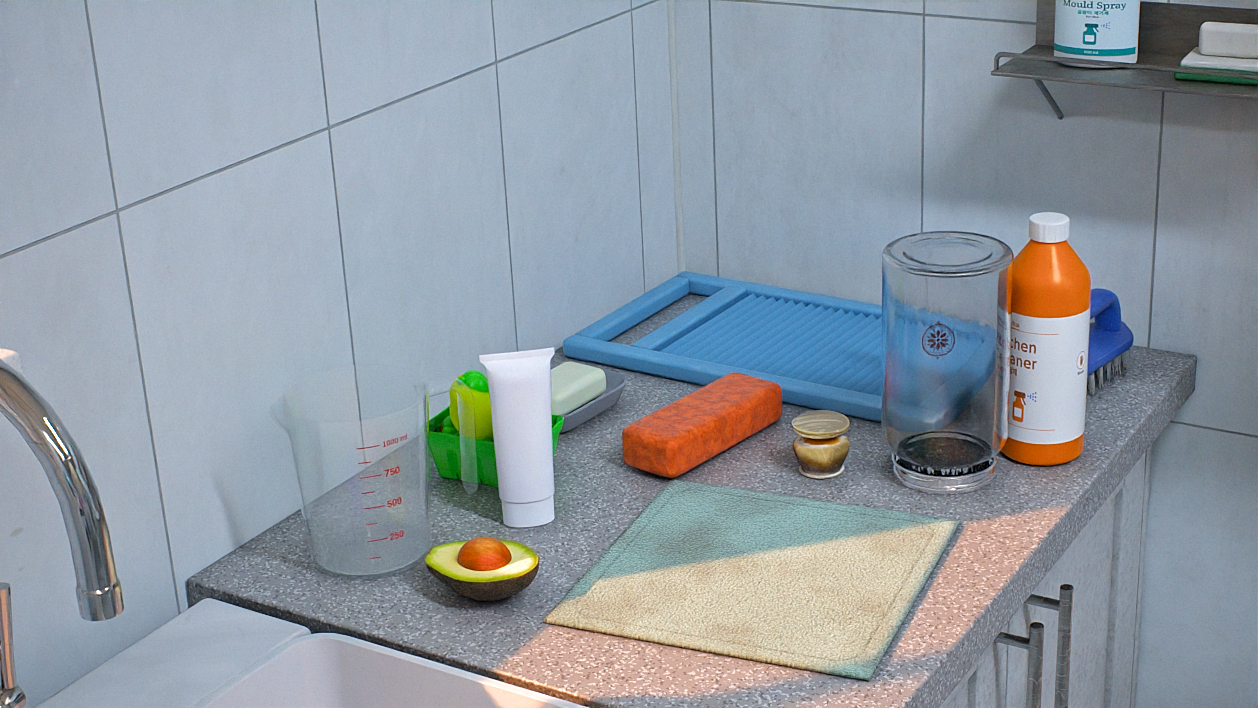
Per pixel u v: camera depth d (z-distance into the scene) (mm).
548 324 1992
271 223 1599
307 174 1628
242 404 1604
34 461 1416
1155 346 1939
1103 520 1888
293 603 1527
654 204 2140
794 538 1581
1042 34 1884
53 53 1369
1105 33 1771
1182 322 1915
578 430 1813
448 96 1781
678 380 1914
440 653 1446
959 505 1631
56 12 1365
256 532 1646
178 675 1432
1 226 1354
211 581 1568
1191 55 1747
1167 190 1875
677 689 1383
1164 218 1887
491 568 1497
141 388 1499
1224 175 1840
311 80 1613
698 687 1384
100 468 1475
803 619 1458
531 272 1949
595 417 1839
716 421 1724
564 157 1967
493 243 1882
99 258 1439
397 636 1472
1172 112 1845
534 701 1383
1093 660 1941
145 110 1455
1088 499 1660
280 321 1629
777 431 1789
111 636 1514
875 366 1892
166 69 1467
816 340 1963
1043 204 1949
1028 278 1634
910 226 2038
